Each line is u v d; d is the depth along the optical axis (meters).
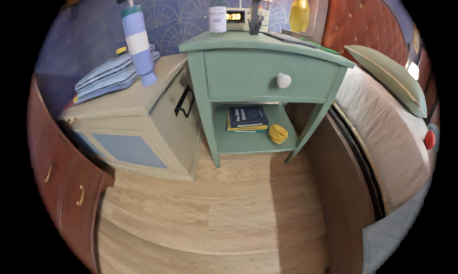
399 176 0.093
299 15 0.295
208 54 0.232
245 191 0.550
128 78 0.275
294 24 0.332
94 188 0.324
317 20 0.347
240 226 0.429
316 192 0.511
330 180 0.388
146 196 0.489
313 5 0.313
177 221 0.425
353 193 0.247
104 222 0.288
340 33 0.361
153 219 0.409
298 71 0.259
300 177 0.584
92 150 0.428
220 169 0.636
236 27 0.344
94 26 0.268
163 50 0.535
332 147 0.404
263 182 0.581
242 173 0.620
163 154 0.390
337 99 0.410
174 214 0.448
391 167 0.135
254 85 0.290
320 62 0.236
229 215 0.467
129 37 0.179
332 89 0.286
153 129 0.292
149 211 0.434
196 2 0.378
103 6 0.205
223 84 0.286
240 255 0.326
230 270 0.268
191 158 0.579
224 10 0.198
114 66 0.233
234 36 0.243
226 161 0.671
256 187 0.563
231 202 0.511
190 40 0.225
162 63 0.432
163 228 0.387
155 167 0.478
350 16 0.276
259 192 0.544
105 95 0.282
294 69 0.256
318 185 0.457
